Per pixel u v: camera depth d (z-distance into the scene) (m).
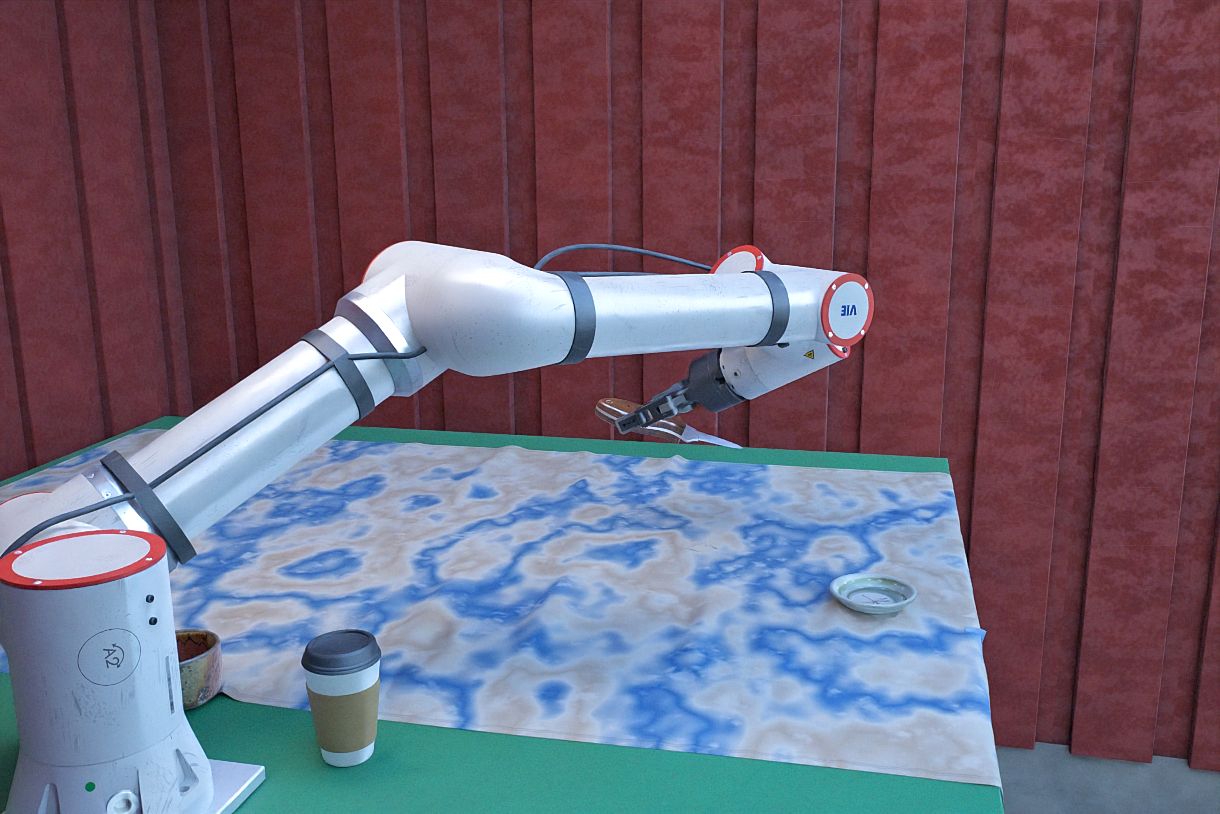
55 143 2.013
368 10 2.116
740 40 1.984
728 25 1.983
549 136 2.087
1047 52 1.853
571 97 2.060
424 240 2.214
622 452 1.949
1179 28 1.799
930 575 1.405
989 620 2.091
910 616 1.287
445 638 1.237
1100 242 1.916
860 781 0.966
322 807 0.935
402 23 2.126
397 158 2.169
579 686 1.132
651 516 1.625
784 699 1.104
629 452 1.949
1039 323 1.951
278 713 1.086
